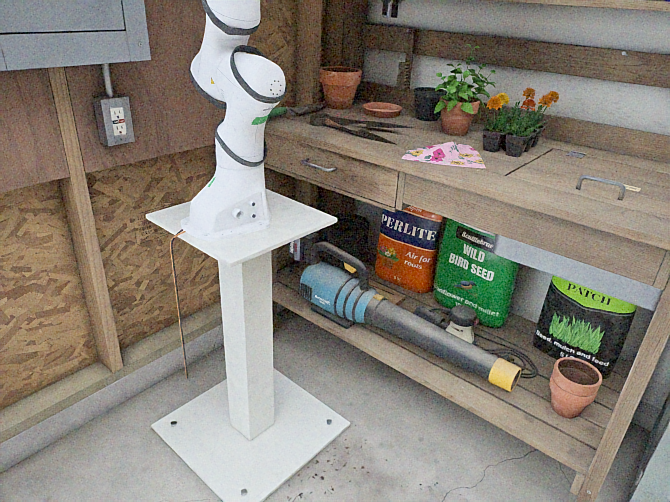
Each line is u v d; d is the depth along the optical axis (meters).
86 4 1.080
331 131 1.488
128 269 1.606
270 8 1.693
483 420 1.664
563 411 1.365
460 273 1.749
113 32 1.143
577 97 1.466
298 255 1.754
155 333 1.773
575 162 1.325
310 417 1.624
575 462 1.246
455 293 1.782
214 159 1.724
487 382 1.488
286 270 2.206
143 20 1.187
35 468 1.424
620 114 1.409
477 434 1.610
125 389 1.647
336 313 1.673
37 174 1.215
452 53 1.639
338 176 1.423
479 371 1.401
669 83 1.290
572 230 1.046
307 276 1.721
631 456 1.560
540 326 1.600
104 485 1.387
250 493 1.372
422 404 1.715
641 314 1.552
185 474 1.430
